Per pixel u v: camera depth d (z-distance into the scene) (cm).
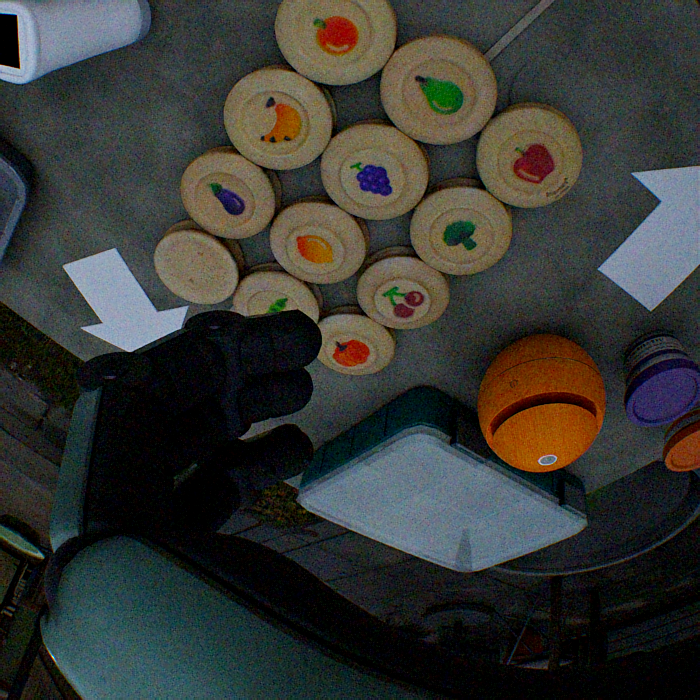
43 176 37.5
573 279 33.7
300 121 29.1
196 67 29.9
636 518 77.2
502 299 36.2
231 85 30.3
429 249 32.5
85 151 35.3
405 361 42.1
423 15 25.2
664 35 21.6
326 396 46.9
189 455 11.2
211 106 31.4
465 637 354.1
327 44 25.9
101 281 43.4
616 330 35.5
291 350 11.4
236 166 31.9
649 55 22.8
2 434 262.3
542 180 27.8
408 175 29.9
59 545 5.7
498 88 26.9
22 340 193.5
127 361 9.7
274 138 30.0
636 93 24.5
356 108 29.7
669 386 31.5
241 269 38.6
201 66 29.8
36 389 216.1
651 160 26.8
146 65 30.3
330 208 33.0
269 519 245.2
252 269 38.5
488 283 35.6
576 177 27.4
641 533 77.3
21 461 281.1
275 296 38.1
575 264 32.9
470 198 29.9
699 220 28.0
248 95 28.6
